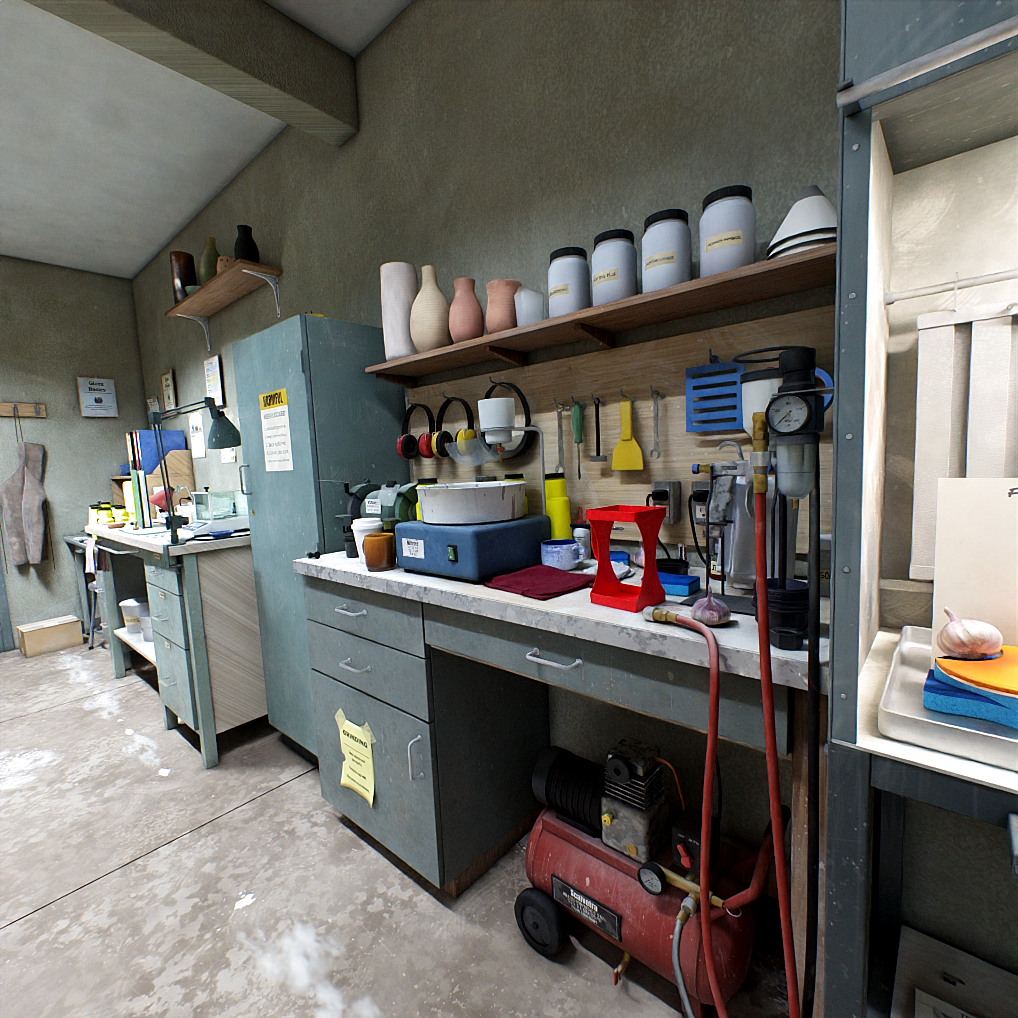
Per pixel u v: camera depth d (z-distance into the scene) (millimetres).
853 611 524
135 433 3411
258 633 2171
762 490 646
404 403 1961
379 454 1884
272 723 2137
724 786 1295
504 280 1395
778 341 1094
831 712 548
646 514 916
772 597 758
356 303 2105
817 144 1026
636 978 1144
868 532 718
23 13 1695
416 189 1799
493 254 1603
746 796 1261
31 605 3654
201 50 1561
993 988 922
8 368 3526
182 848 1606
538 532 1330
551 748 1312
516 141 1501
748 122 1102
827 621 825
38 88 2022
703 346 1198
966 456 732
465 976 1166
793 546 960
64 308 3735
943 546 656
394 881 1441
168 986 1175
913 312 804
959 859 999
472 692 1381
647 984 1130
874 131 636
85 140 2346
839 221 497
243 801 1821
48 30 1763
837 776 550
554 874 1193
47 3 1382
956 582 649
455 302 1515
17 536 3528
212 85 1702
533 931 1218
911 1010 892
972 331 704
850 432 510
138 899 1421
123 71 1957
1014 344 689
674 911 1029
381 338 1874
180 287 2967
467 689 1366
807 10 1013
